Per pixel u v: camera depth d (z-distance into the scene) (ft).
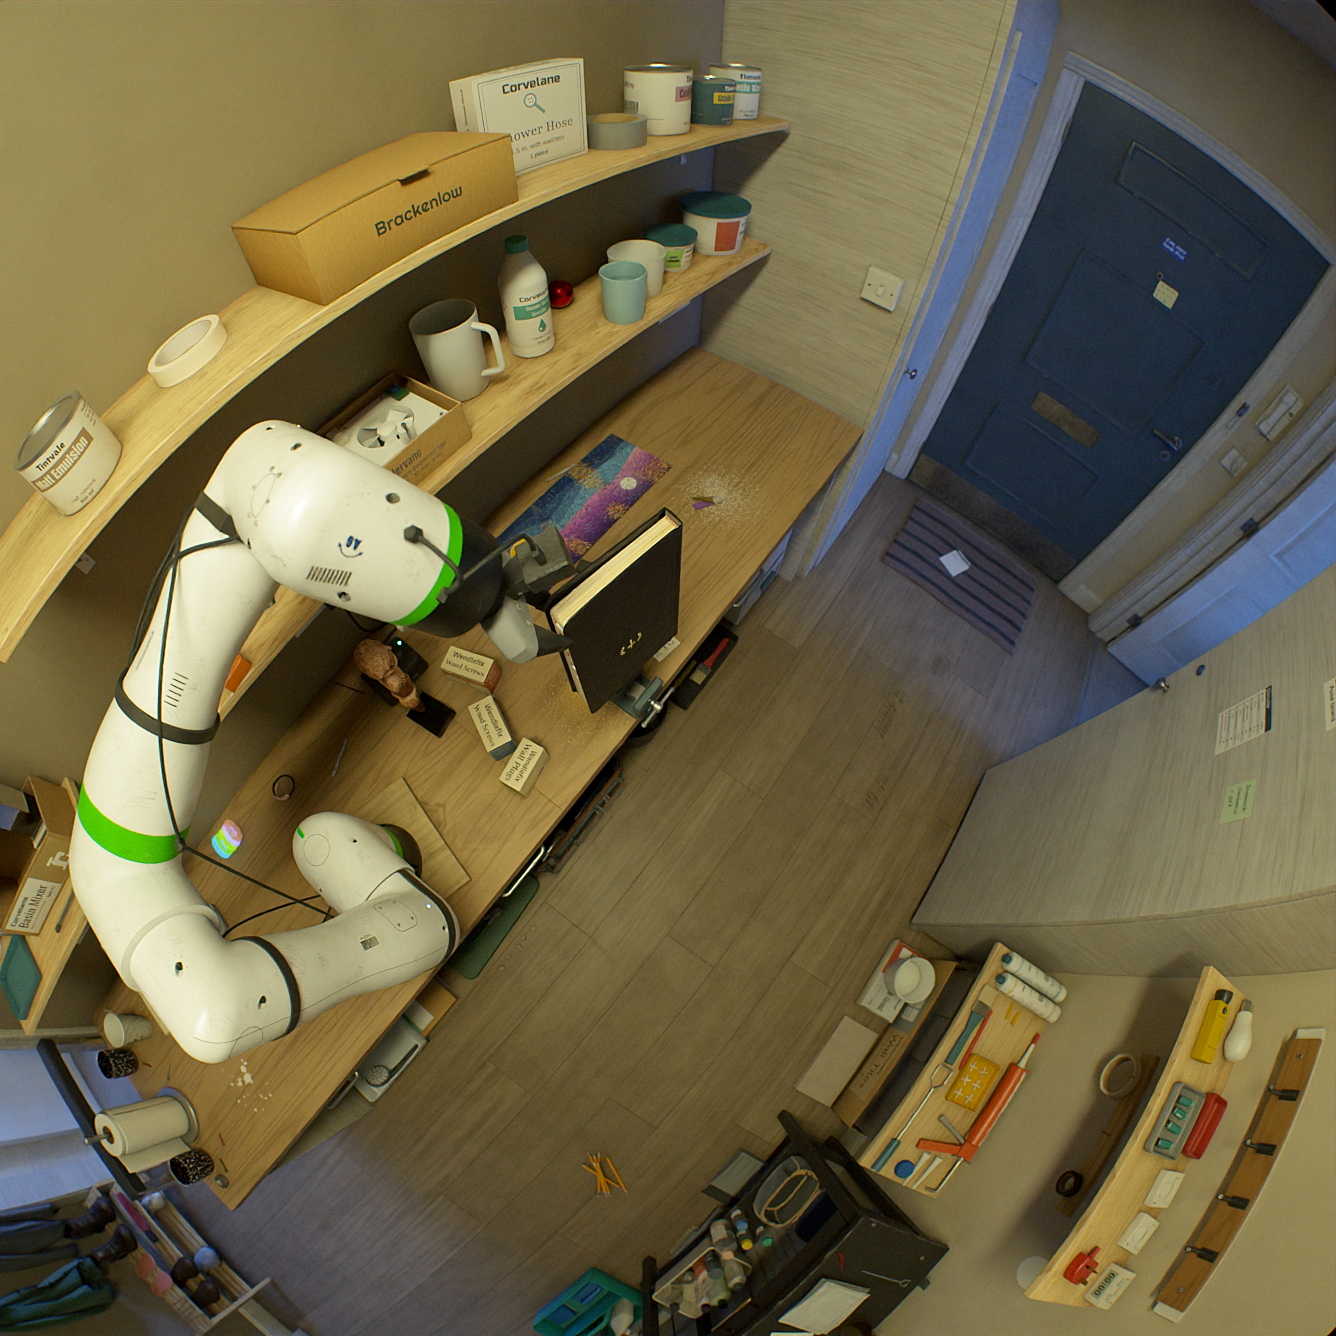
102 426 1.141
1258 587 4.163
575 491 4.272
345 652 3.664
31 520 1.177
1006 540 7.481
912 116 2.186
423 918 2.211
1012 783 5.063
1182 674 2.978
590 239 3.079
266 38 0.792
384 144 1.602
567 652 2.130
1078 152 2.759
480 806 3.334
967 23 1.363
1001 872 4.199
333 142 1.416
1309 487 2.872
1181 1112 1.318
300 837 2.378
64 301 0.946
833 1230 2.525
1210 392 3.578
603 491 4.271
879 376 4.197
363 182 1.333
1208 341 3.199
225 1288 2.753
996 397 5.877
